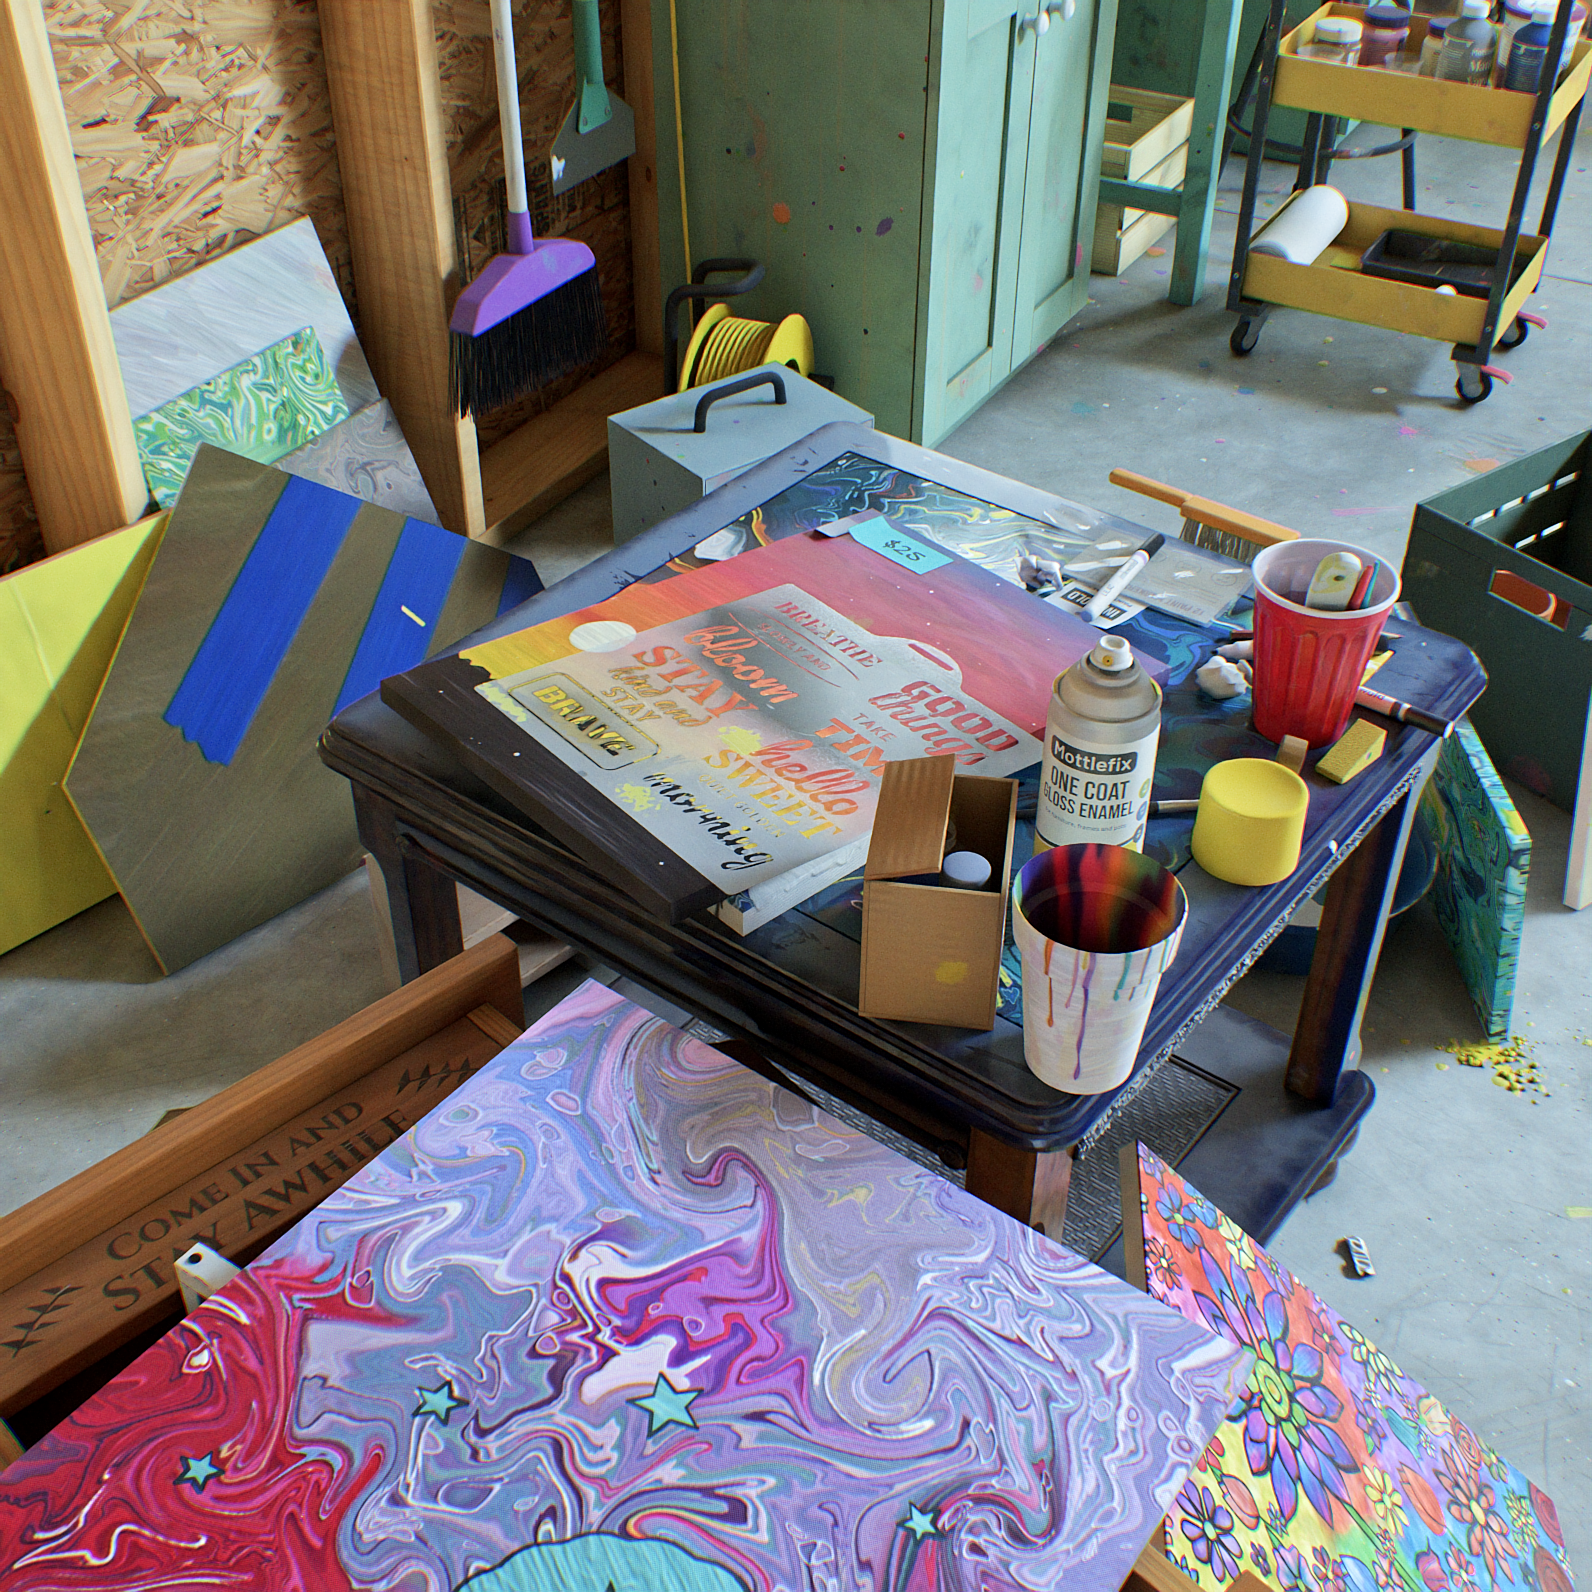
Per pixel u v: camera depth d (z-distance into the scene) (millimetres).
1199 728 1358
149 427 2116
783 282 2689
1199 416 2978
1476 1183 1773
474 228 2620
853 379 2716
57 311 1910
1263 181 3765
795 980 1158
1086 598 1491
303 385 2288
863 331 2666
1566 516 2439
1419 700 1386
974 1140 1141
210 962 1997
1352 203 3216
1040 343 3002
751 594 1432
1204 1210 1329
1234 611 1479
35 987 1967
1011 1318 932
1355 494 2787
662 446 2231
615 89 2804
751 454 2216
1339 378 3085
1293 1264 1699
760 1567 822
